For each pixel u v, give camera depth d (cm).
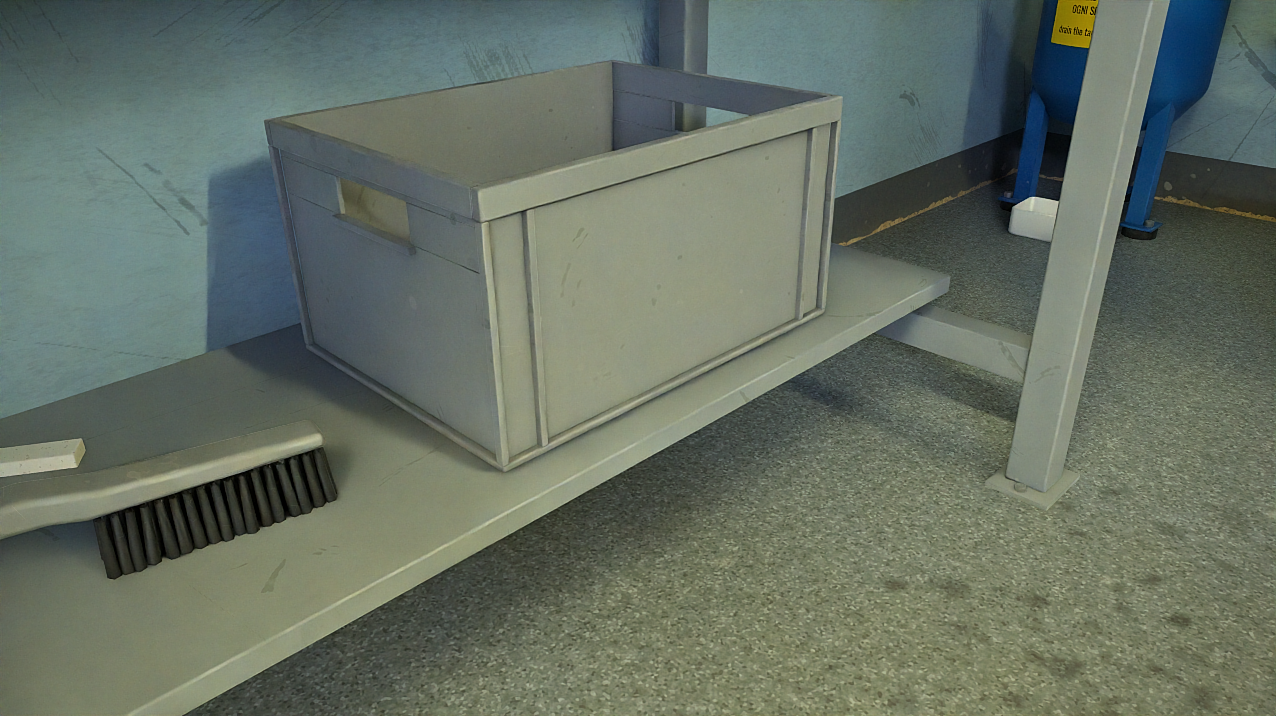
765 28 136.6
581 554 93.0
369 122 83.9
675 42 116.2
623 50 118.6
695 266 77.6
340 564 60.8
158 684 51.7
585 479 70.5
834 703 75.7
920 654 80.4
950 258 165.0
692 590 88.0
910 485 103.0
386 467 70.9
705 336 81.6
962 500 100.4
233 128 87.5
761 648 81.2
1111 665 79.0
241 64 86.2
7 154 75.6
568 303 68.5
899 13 160.0
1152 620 83.8
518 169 97.5
